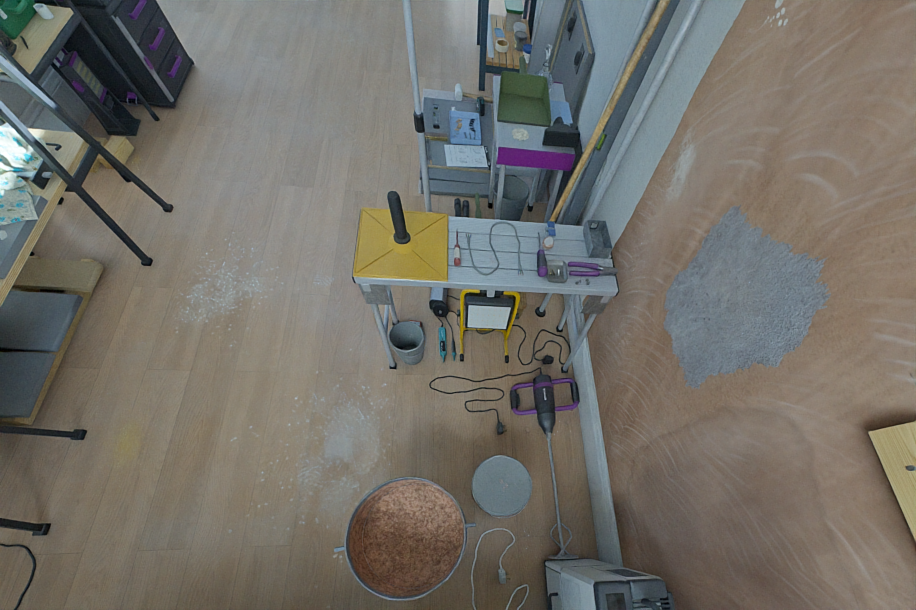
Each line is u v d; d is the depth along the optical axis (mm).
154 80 1512
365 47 1962
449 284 839
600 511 1116
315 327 1311
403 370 1291
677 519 736
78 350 1177
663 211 779
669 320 759
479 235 896
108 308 1242
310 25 1975
